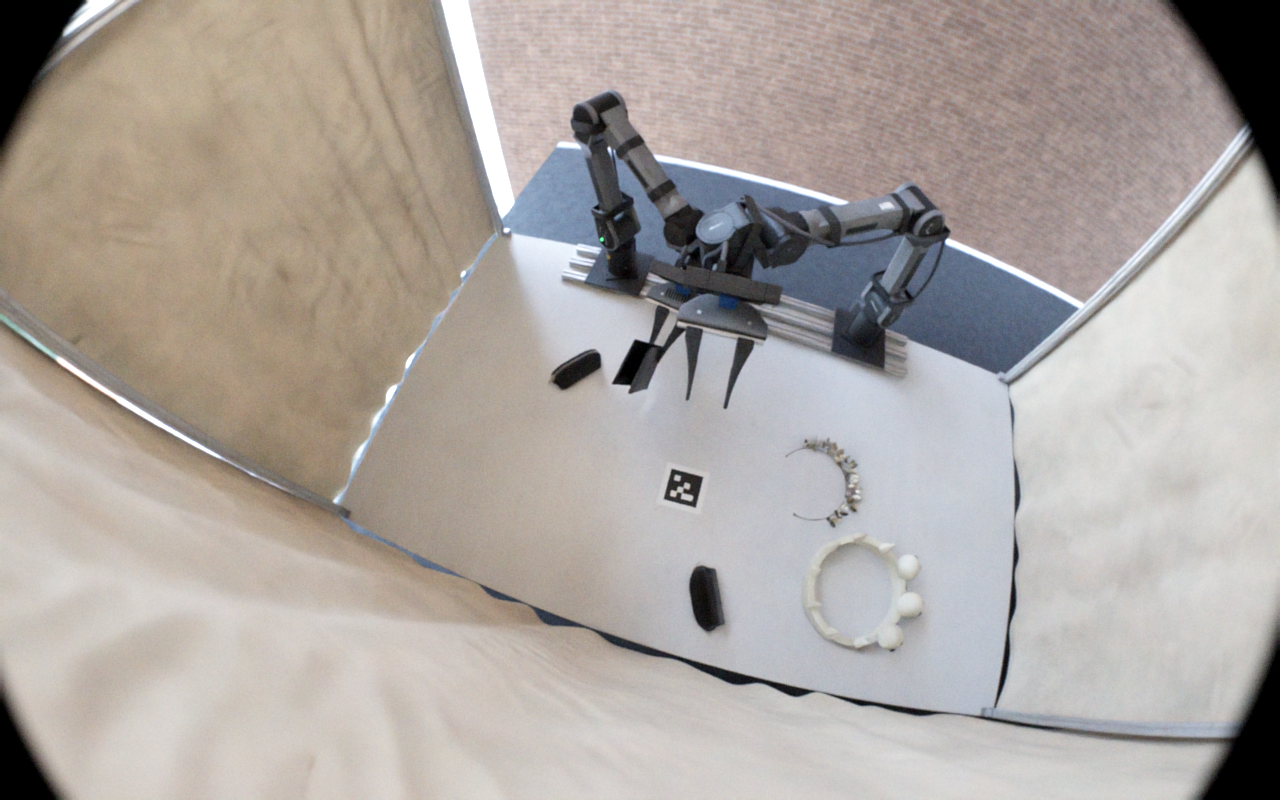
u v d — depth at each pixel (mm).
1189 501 360
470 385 966
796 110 4039
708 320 598
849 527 823
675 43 3759
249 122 410
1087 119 2498
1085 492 608
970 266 2138
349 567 308
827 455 888
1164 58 1448
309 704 82
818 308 1025
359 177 655
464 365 988
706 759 168
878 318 858
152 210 326
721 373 971
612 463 887
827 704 592
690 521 837
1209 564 294
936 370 976
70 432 127
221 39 302
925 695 671
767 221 585
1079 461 657
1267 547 196
